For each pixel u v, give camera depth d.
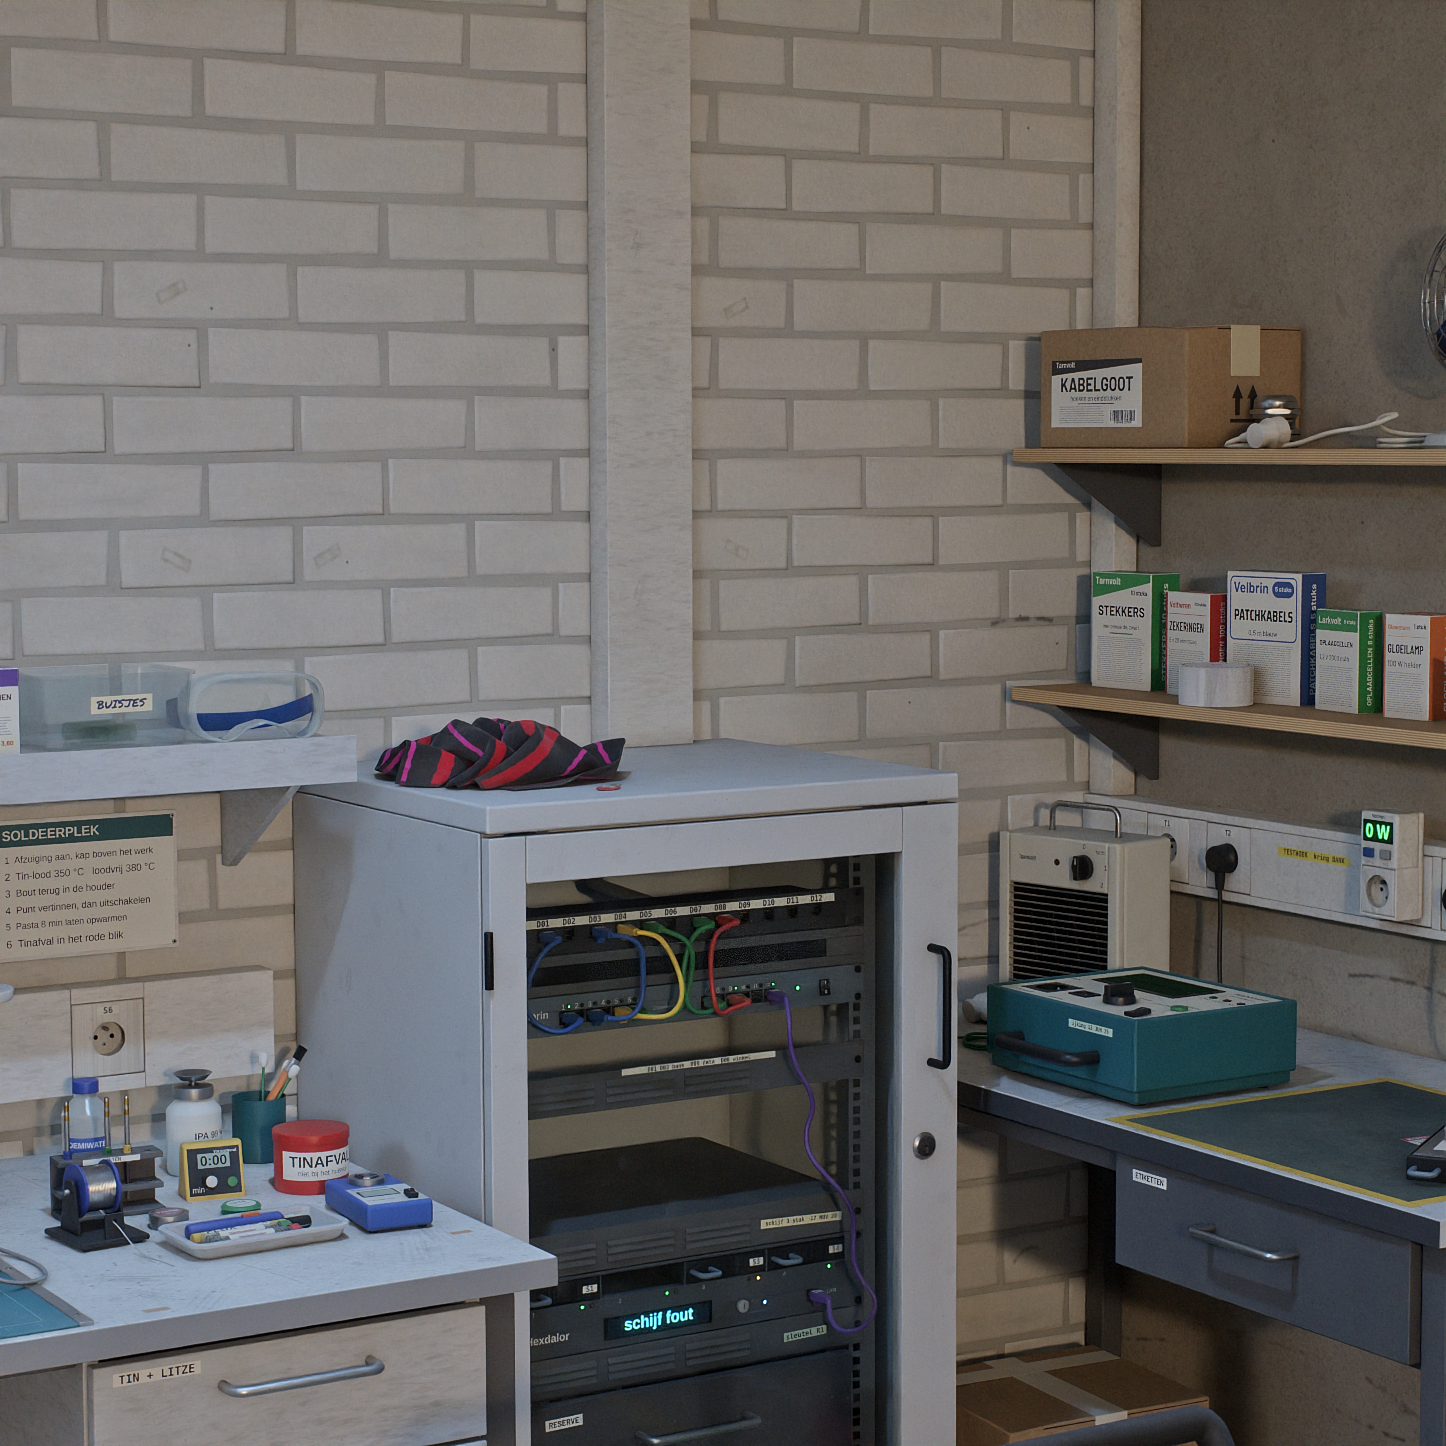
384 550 3.686
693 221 3.871
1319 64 3.864
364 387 3.659
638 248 3.776
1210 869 3.993
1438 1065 3.733
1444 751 3.741
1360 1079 3.653
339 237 3.626
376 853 3.451
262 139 3.568
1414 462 3.457
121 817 3.531
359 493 3.663
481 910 3.247
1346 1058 3.777
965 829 4.159
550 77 3.755
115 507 3.510
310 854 3.603
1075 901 4.006
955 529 4.114
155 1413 2.888
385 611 3.695
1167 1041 3.498
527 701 3.803
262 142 3.568
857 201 3.992
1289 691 3.801
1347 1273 3.120
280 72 3.572
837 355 3.997
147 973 3.572
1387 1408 3.882
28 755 3.212
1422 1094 3.568
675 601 3.840
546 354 3.779
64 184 3.452
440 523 3.723
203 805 3.591
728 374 3.913
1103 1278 4.276
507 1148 3.261
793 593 3.988
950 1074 3.553
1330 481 3.885
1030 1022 3.636
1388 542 3.803
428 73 3.671
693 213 3.872
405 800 3.381
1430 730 3.477
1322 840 3.849
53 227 3.446
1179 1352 4.221
